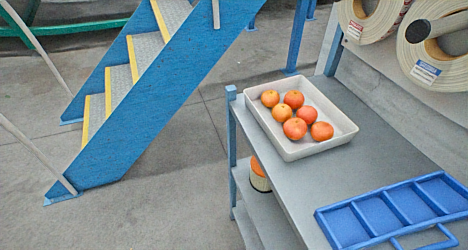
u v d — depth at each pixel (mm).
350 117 727
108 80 1663
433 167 604
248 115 737
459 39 501
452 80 481
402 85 620
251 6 1123
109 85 1624
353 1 642
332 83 844
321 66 965
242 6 1108
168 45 1111
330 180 579
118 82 1650
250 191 963
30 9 2784
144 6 1607
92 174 1481
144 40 1636
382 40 642
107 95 1552
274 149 644
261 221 881
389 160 619
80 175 1454
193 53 1176
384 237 465
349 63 824
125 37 1693
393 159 621
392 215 514
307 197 549
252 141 664
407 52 542
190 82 1278
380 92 737
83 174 1457
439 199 541
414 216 514
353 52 742
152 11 1642
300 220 513
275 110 686
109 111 1448
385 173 592
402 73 613
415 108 649
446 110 544
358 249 456
